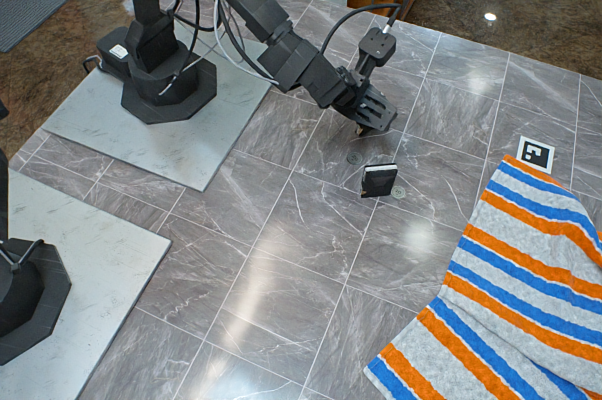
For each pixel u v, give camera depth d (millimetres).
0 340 591
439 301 639
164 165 760
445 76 888
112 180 755
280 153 785
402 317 631
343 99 599
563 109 844
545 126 820
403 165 771
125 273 655
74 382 572
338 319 630
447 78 885
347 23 976
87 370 581
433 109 840
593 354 595
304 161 775
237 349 607
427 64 906
